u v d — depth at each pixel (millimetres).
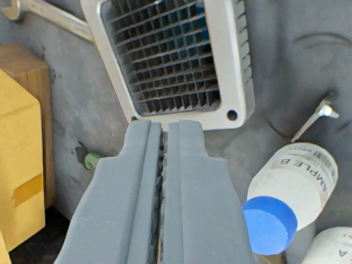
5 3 402
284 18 226
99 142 454
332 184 253
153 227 57
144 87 317
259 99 272
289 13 222
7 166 419
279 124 274
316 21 216
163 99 316
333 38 215
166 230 52
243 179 334
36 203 552
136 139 84
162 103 316
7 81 386
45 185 601
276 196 227
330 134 253
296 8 218
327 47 220
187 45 257
